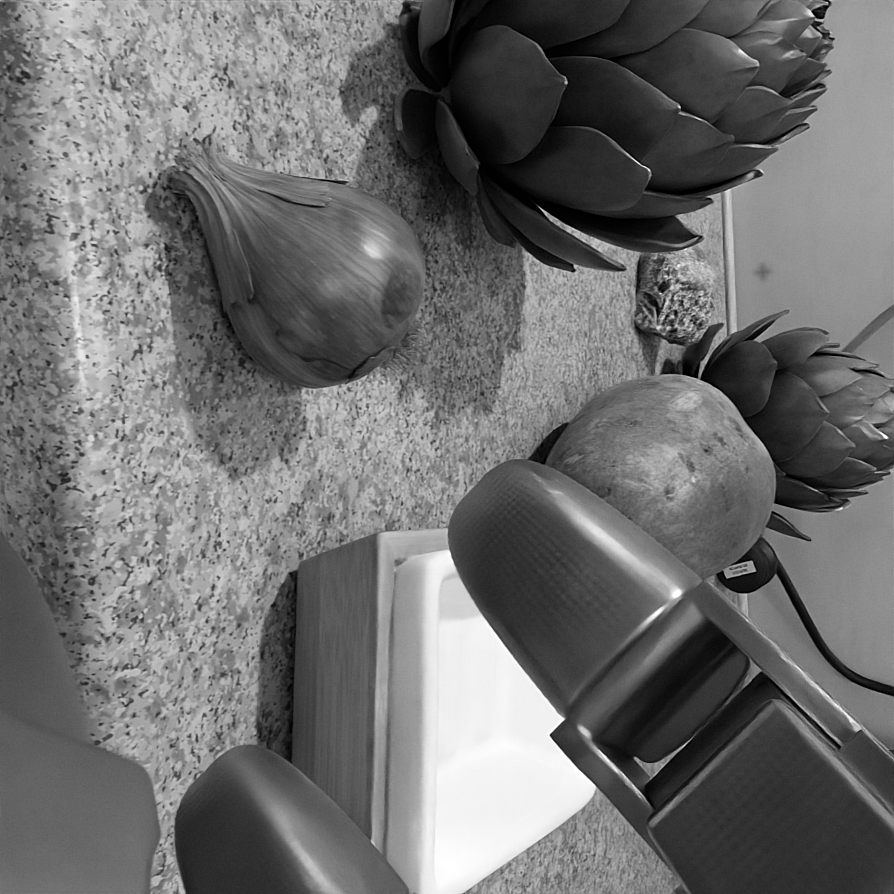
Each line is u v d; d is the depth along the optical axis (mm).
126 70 218
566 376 440
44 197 207
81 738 58
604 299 484
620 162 271
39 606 66
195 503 235
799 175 682
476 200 353
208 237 224
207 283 240
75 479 212
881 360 669
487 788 292
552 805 298
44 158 206
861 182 663
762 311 705
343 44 292
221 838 129
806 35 274
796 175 683
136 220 220
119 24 217
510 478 129
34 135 206
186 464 233
